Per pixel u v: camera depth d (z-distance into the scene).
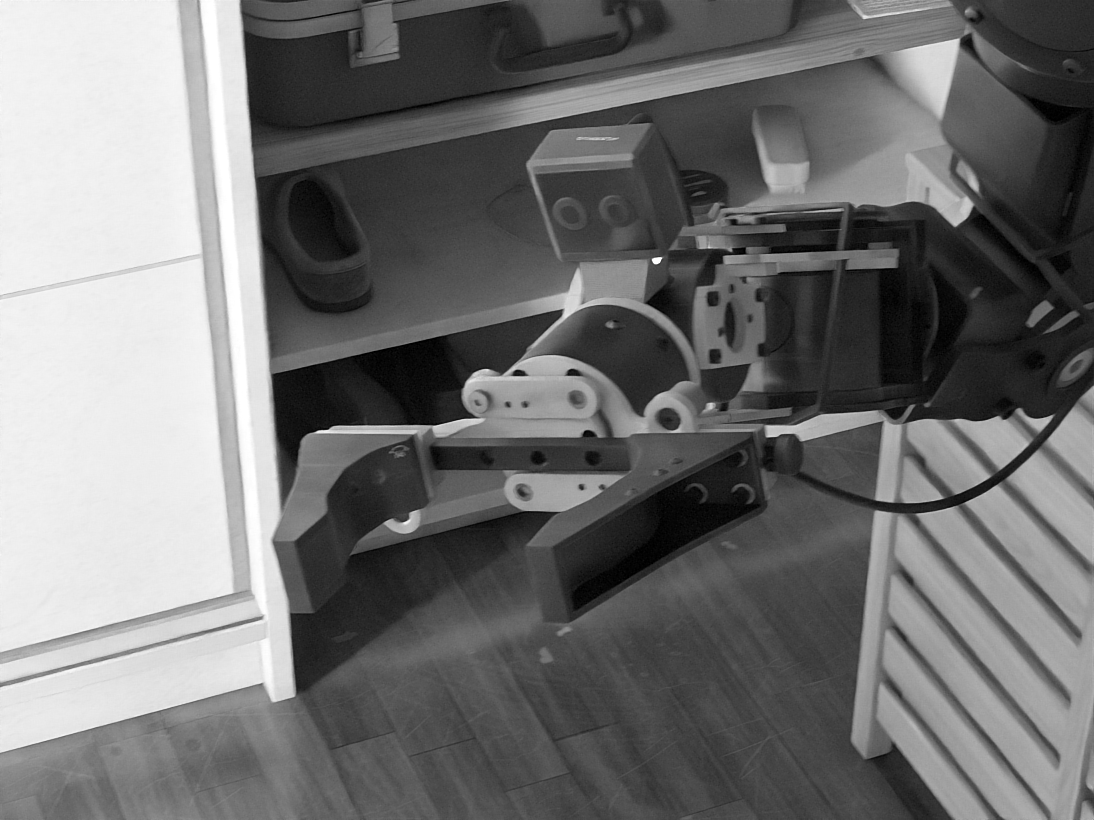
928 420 1.928
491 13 2.084
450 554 2.420
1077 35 0.846
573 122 2.595
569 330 0.816
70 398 2.019
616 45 2.136
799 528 2.456
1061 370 1.001
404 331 2.267
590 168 0.818
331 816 2.121
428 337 2.282
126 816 2.120
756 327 0.885
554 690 2.255
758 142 2.504
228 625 2.172
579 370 0.789
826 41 2.250
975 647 1.939
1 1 1.803
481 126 2.151
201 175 1.949
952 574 1.954
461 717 2.225
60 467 2.053
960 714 2.000
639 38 2.173
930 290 0.951
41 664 2.134
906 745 2.103
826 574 2.395
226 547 2.170
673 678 2.269
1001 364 0.966
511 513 2.471
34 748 2.191
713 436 0.745
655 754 2.185
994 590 1.887
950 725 2.013
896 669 2.088
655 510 0.746
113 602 2.154
